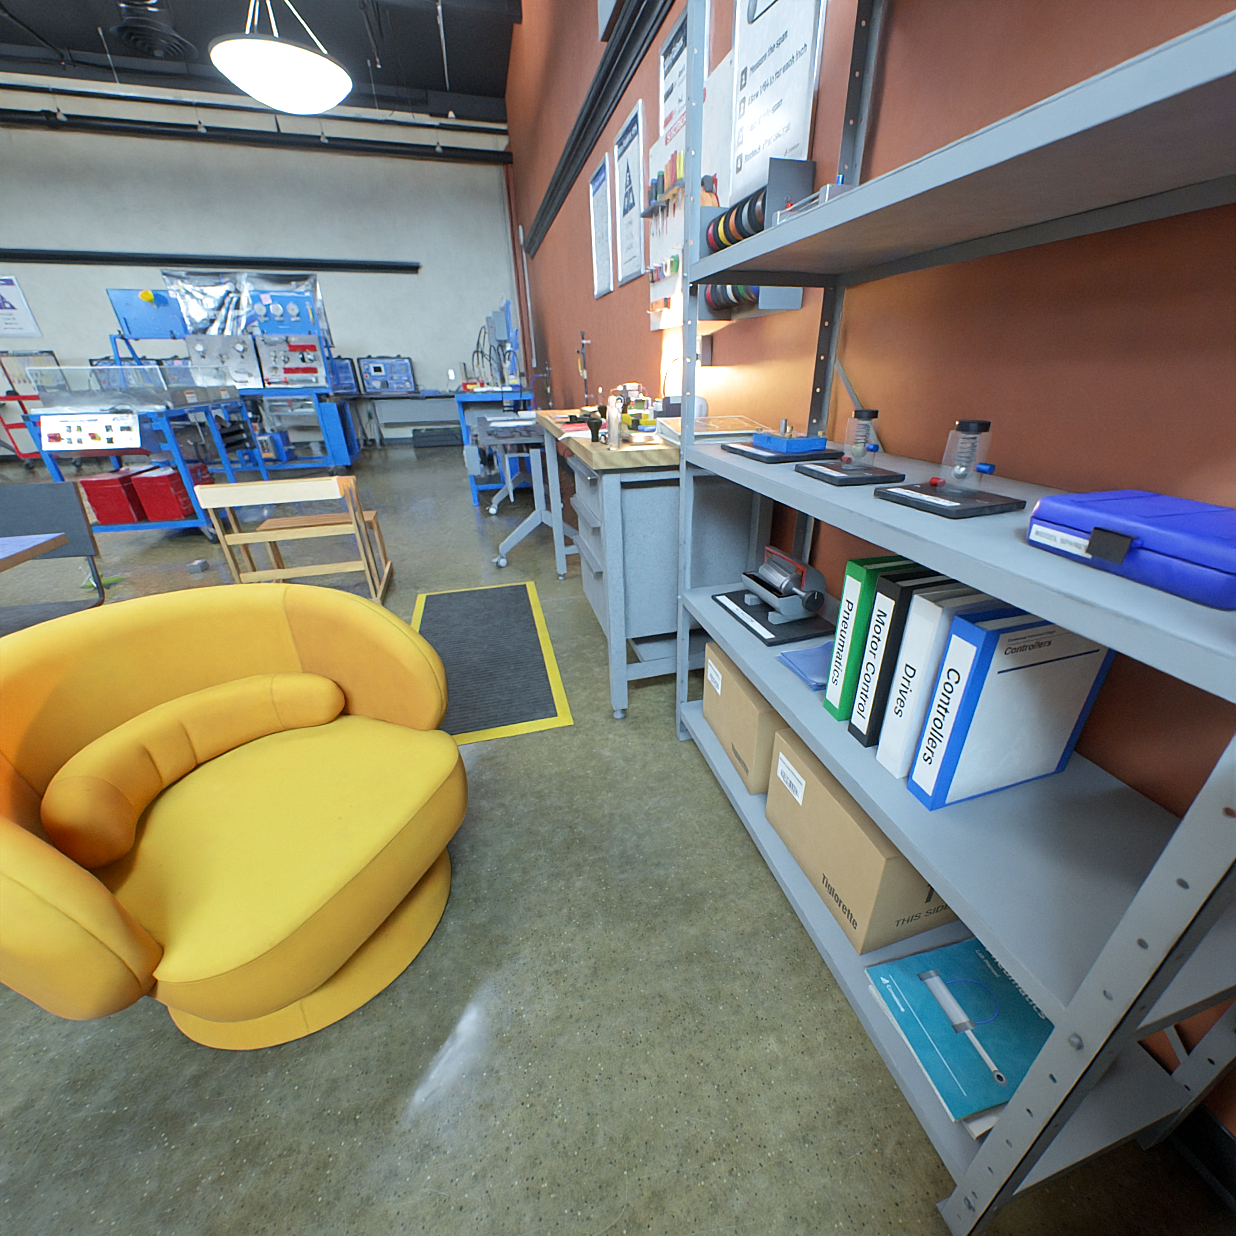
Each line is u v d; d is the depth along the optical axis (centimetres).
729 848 134.0
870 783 81.7
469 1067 92.8
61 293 667.9
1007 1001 88.7
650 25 212.6
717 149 175.9
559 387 593.6
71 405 336.8
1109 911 62.4
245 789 102.8
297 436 803.8
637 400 225.0
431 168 716.4
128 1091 90.3
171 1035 97.8
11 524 162.6
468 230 756.0
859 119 114.1
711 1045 95.4
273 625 119.5
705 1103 87.9
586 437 167.1
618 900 121.4
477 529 398.5
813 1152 82.3
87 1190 79.4
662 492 157.7
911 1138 83.6
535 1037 96.8
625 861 130.9
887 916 93.8
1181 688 74.5
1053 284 83.3
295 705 117.6
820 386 138.2
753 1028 97.7
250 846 90.8
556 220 473.4
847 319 129.4
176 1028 98.8
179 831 94.3
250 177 671.3
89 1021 100.0
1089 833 72.7
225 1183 79.9
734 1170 80.6
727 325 189.6
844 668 91.5
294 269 719.9
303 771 107.2
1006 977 92.2
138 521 362.8
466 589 290.0
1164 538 46.0
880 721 87.4
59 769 93.0
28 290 658.6
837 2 118.4
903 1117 86.0
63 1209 77.6
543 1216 76.4
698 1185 79.1
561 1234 74.8
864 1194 78.1
